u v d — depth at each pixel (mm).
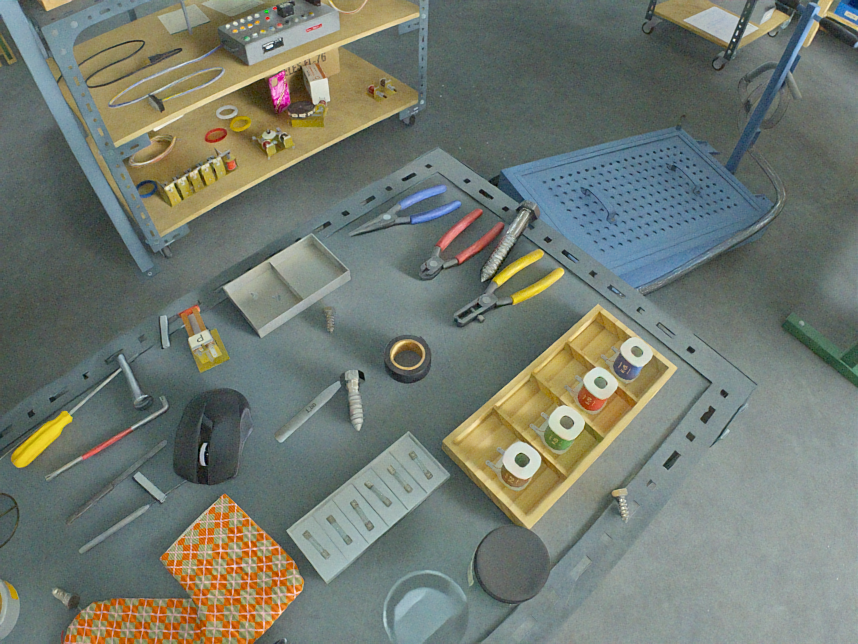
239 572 448
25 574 435
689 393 566
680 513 1274
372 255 664
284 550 464
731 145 2156
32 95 2313
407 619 436
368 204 712
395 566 461
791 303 1667
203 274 1665
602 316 599
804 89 2521
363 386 562
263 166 1739
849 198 2010
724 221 1617
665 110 2277
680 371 581
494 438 527
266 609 428
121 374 560
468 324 609
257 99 1970
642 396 557
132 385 537
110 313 1572
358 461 516
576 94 2308
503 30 2645
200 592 435
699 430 539
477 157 2019
